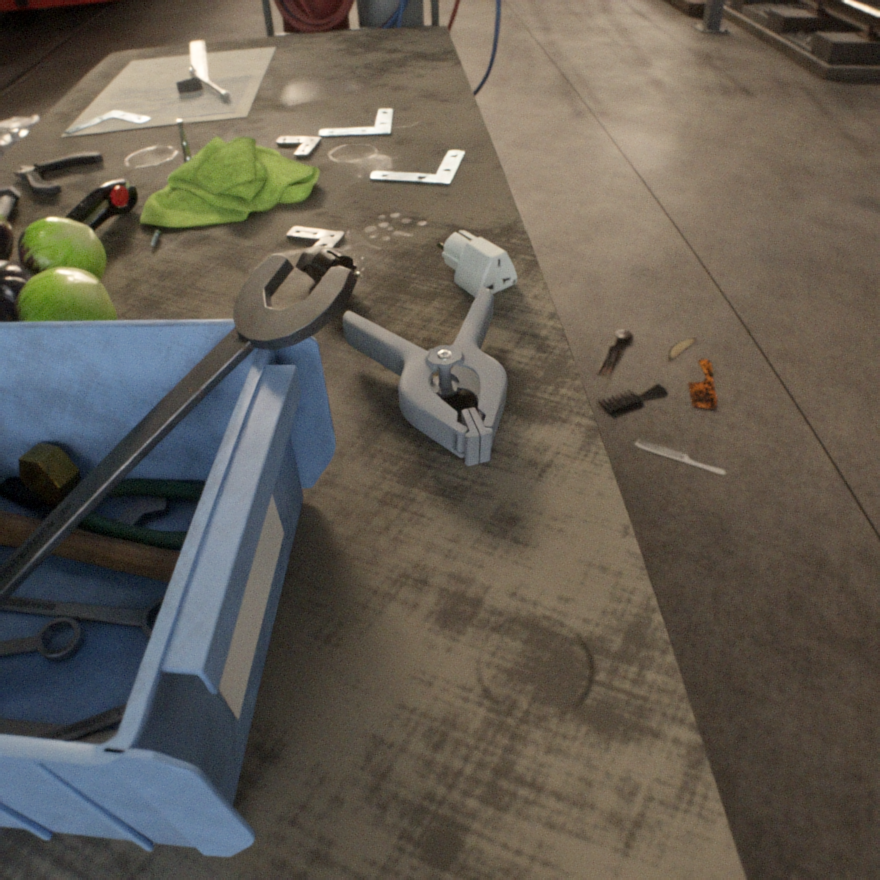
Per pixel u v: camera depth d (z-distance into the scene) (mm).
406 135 933
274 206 783
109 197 755
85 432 435
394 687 370
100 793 245
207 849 292
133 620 390
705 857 303
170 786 226
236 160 793
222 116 1014
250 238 729
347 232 732
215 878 299
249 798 326
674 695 362
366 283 658
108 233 753
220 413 418
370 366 567
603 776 332
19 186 865
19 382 407
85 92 1159
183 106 1060
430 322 610
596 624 396
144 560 398
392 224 743
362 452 498
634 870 300
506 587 415
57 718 351
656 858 303
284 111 1023
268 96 1081
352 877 300
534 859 305
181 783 222
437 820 319
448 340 591
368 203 781
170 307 638
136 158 912
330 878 300
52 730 339
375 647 387
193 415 420
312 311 342
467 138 921
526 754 342
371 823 318
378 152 891
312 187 817
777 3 4836
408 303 632
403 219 751
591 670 375
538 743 346
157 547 408
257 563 359
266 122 990
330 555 434
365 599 410
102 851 306
